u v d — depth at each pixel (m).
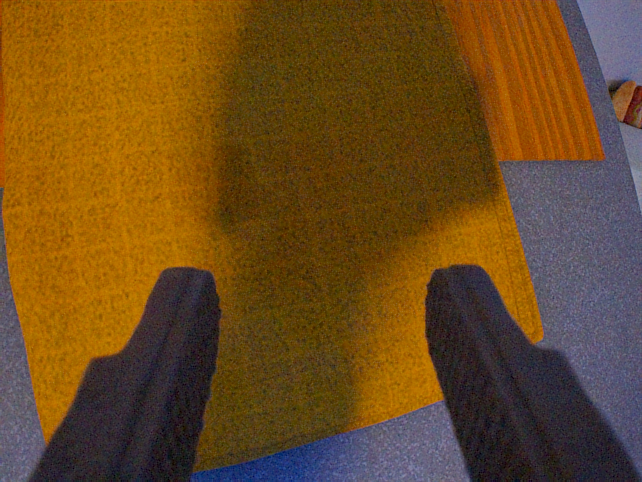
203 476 0.184
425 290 0.204
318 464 0.196
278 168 0.202
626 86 0.654
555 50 0.274
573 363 0.235
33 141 0.176
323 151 0.208
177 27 0.199
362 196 0.207
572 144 0.261
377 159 0.211
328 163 0.207
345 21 0.222
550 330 0.236
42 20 0.185
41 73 0.181
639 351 0.248
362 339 0.194
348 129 0.212
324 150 0.208
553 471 0.055
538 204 0.250
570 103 0.267
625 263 0.258
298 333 0.190
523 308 0.217
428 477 0.206
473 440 0.080
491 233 0.218
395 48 0.225
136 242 0.181
